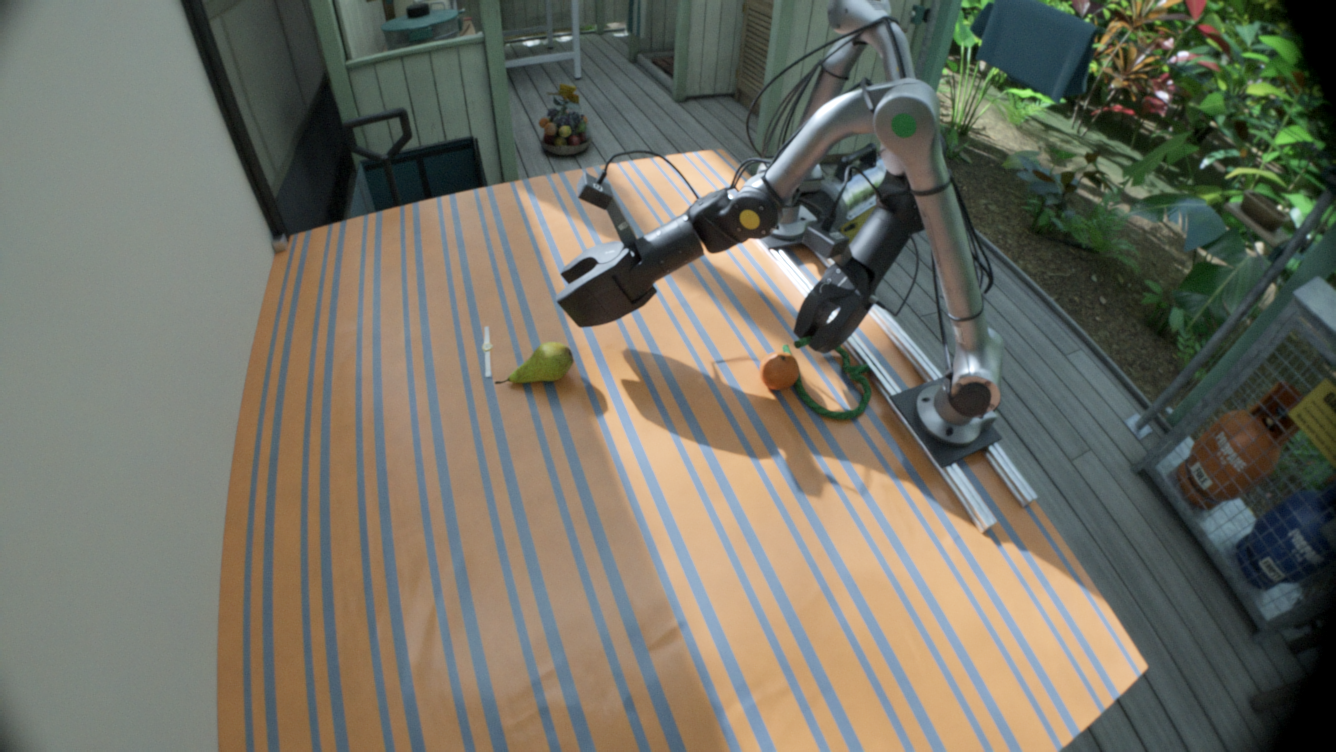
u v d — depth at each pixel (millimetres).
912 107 461
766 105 2454
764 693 512
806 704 502
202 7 688
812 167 592
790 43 2246
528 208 1124
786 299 928
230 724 456
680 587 596
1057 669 493
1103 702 456
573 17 3461
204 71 752
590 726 492
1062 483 1514
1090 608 538
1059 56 1521
